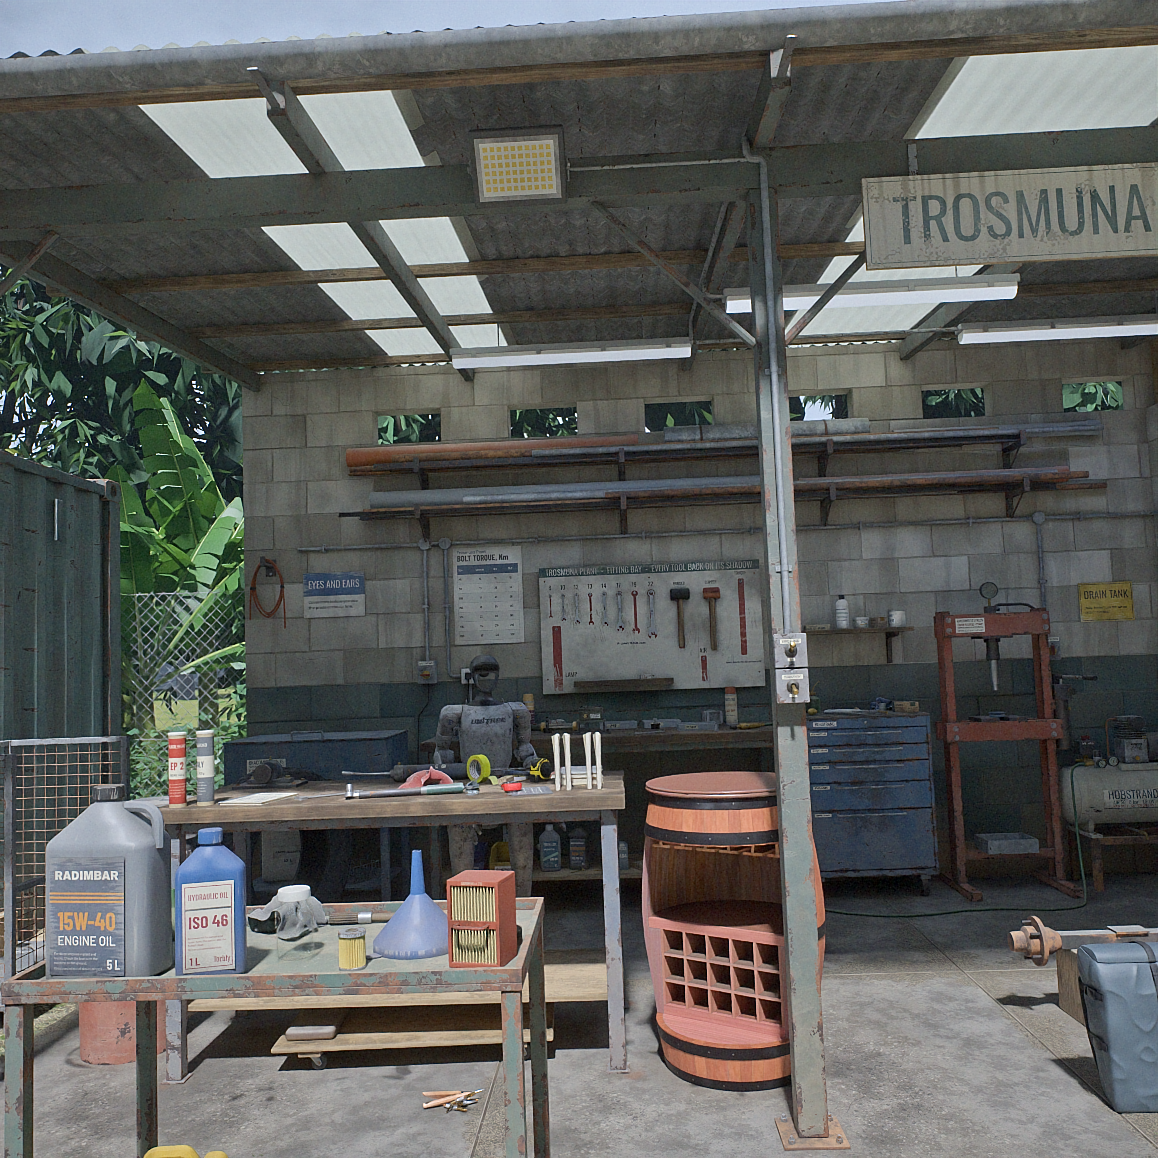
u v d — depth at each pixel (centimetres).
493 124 293.8
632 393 580.5
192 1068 325.9
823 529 570.5
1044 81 281.1
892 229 275.7
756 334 277.8
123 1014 332.9
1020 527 566.4
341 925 191.1
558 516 577.2
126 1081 317.5
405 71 241.1
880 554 568.4
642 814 563.0
